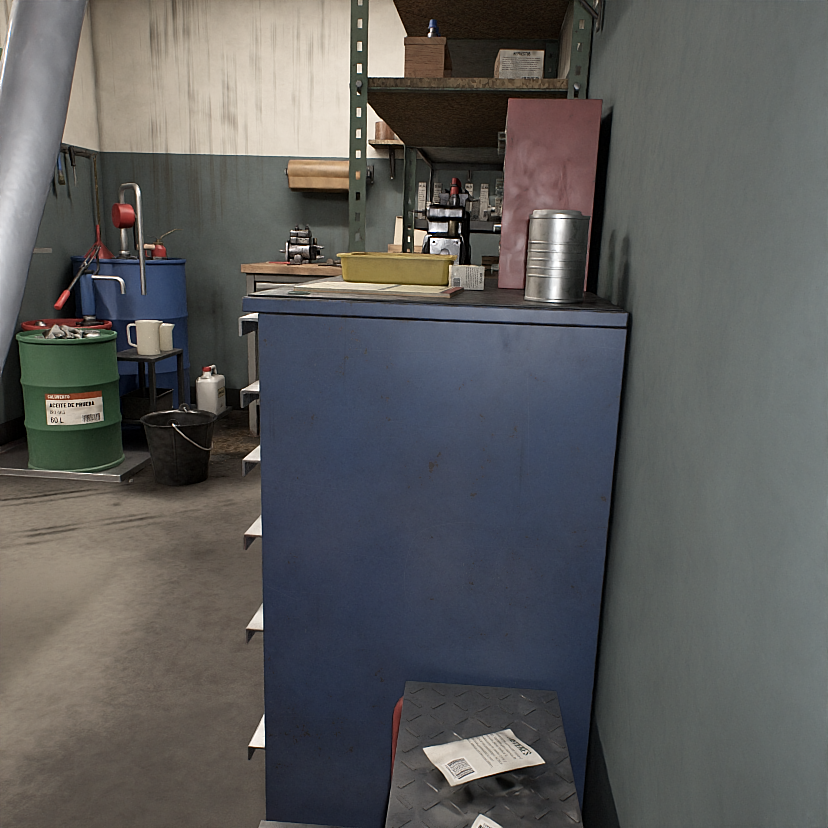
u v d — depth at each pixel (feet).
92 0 13.237
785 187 1.396
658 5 2.670
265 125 13.399
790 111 1.394
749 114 1.622
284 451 3.085
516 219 3.775
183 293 13.161
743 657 1.481
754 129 1.585
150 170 13.794
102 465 10.631
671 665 2.010
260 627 3.429
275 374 3.015
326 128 13.300
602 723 3.004
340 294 3.106
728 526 1.609
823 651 1.146
